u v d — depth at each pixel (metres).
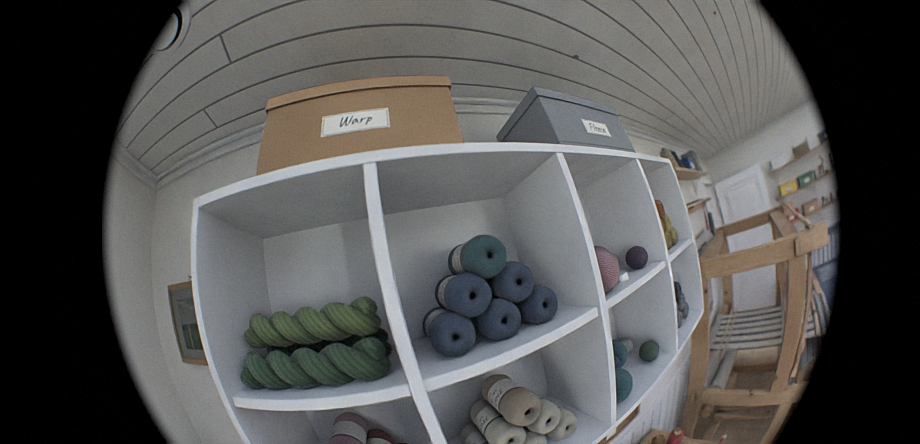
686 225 0.598
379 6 0.273
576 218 0.378
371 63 0.418
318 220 0.413
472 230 0.567
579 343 0.404
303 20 0.223
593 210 0.700
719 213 1.816
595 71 0.575
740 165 1.411
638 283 0.410
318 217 0.398
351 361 0.242
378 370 0.259
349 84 0.304
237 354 0.198
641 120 0.935
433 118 0.341
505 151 0.352
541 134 0.469
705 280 0.738
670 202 0.652
